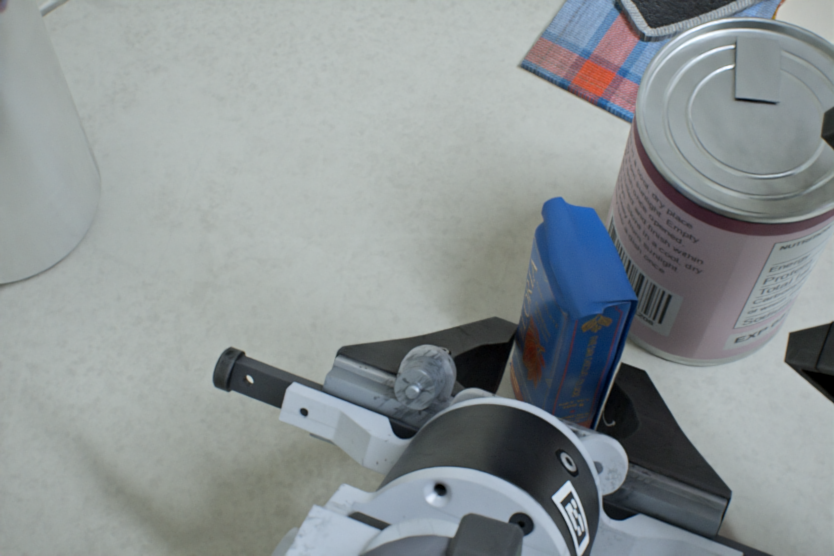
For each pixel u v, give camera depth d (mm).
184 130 547
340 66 562
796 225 409
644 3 569
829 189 411
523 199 532
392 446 370
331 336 504
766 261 428
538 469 328
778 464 481
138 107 552
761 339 493
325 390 389
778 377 497
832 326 323
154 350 501
